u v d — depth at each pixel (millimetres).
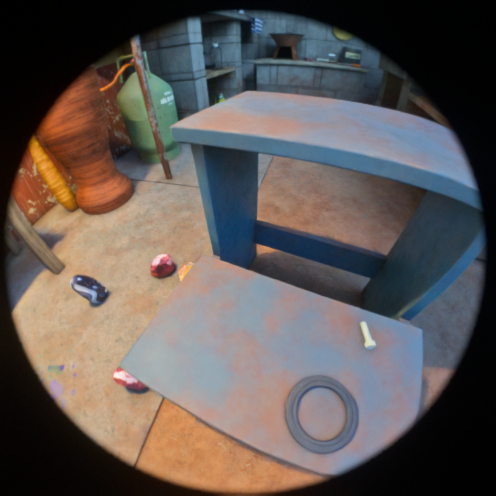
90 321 556
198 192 974
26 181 788
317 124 226
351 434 208
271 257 708
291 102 301
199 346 292
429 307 560
